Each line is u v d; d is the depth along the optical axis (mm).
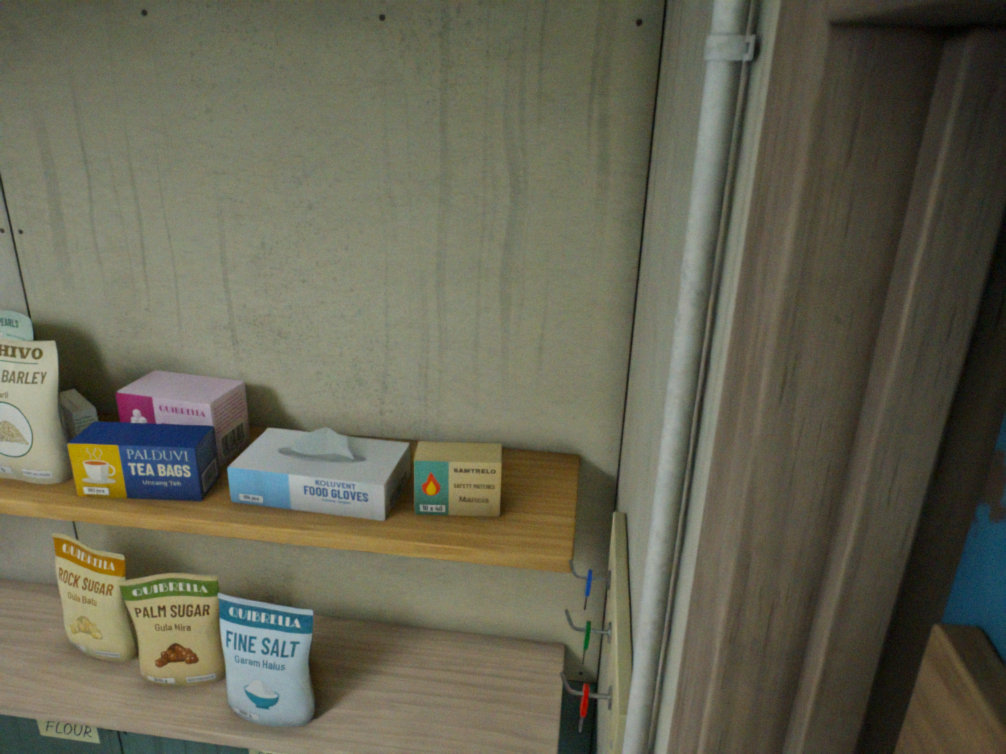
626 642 712
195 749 1507
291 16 974
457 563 1254
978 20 191
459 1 940
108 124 1059
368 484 947
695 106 546
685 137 595
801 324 256
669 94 771
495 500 969
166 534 1315
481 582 1261
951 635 243
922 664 254
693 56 583
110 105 1049
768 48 314
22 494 1001
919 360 238
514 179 1011
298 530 940
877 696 307
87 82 1042
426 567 1265
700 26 553
